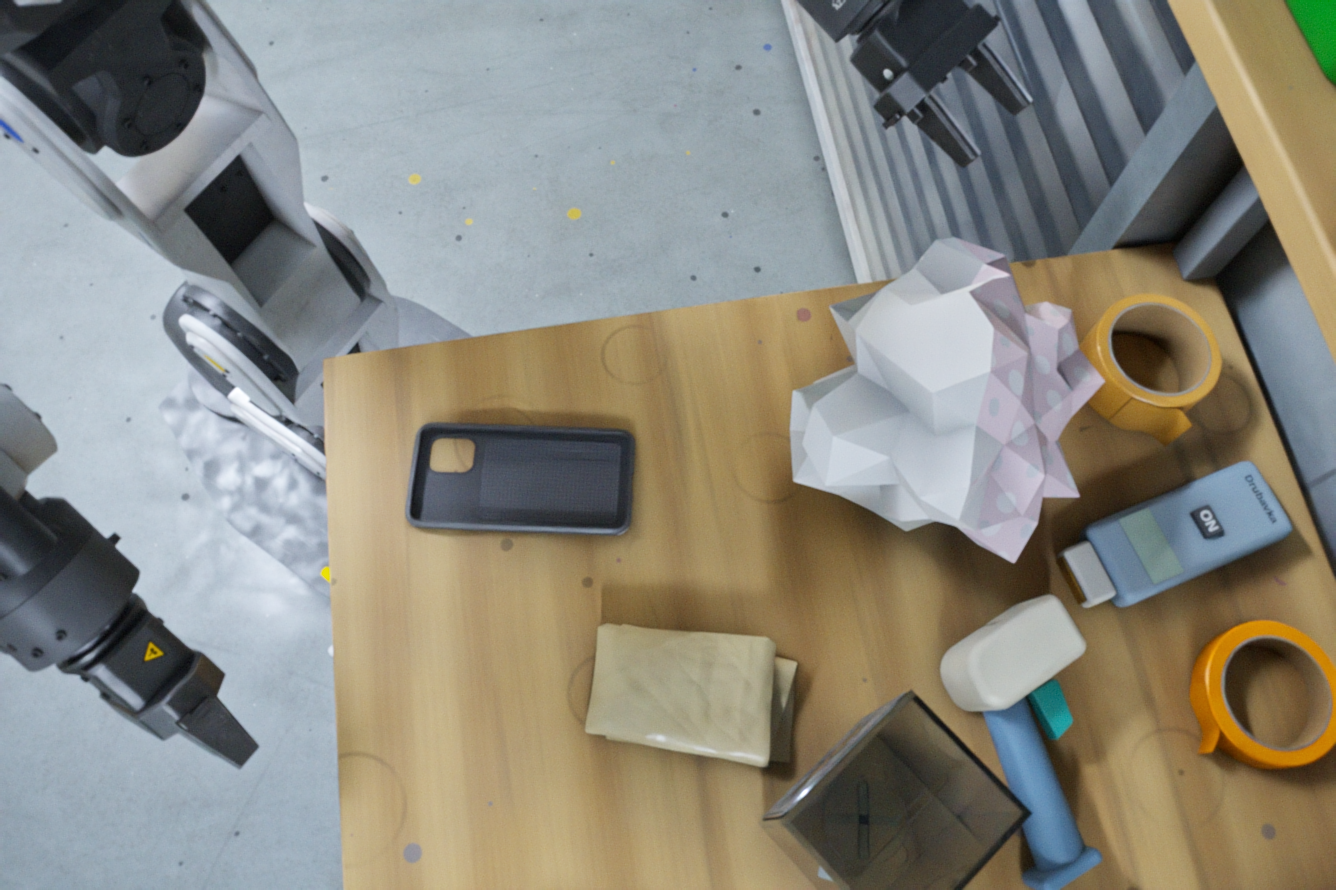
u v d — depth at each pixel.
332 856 1.432
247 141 0.821
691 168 1.881
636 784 0.666
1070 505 0.739
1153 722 0.680
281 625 1.558
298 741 1.493
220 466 1.476
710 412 0.766
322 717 1.506
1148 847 0.649
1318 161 0.369
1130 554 0.697
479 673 0.693
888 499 0.654
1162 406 0.718
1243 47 0.390
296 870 1.424
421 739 0.676
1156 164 0.784
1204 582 0.716
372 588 0.715
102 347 1.741
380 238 1.824
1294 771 0.667
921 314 0.601
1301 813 0.656
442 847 0.650
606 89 1.951
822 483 0.690
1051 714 0.645
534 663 0.696
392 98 1.945
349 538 0.729
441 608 0.710
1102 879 0.642
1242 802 0.659
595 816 0.658
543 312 1.765
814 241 1.821
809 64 1.912
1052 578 0.718
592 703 0.669
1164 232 0.816
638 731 0.659
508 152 1.895
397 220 1.838
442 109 1.934
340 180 1.872
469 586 0.716
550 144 1.902
